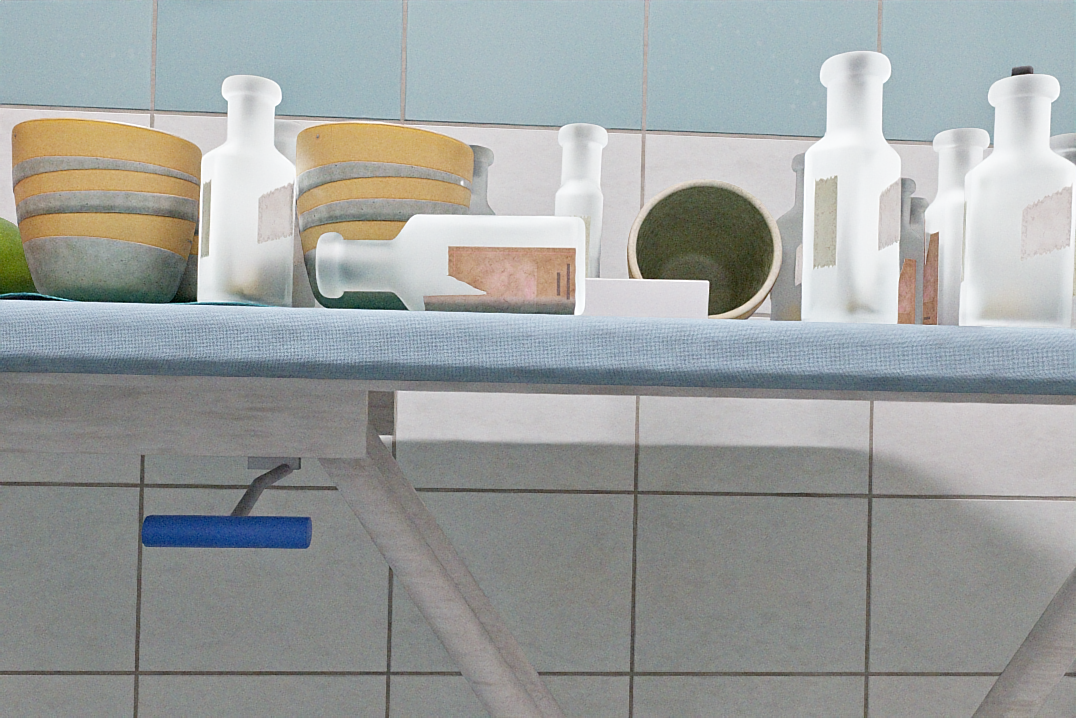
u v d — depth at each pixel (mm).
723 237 562
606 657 736
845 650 749
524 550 733
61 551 709
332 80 726
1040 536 761
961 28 760
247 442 416
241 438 416
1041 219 368
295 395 417
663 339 302
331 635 722
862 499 751
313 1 725
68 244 418
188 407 414
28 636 707
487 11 734
